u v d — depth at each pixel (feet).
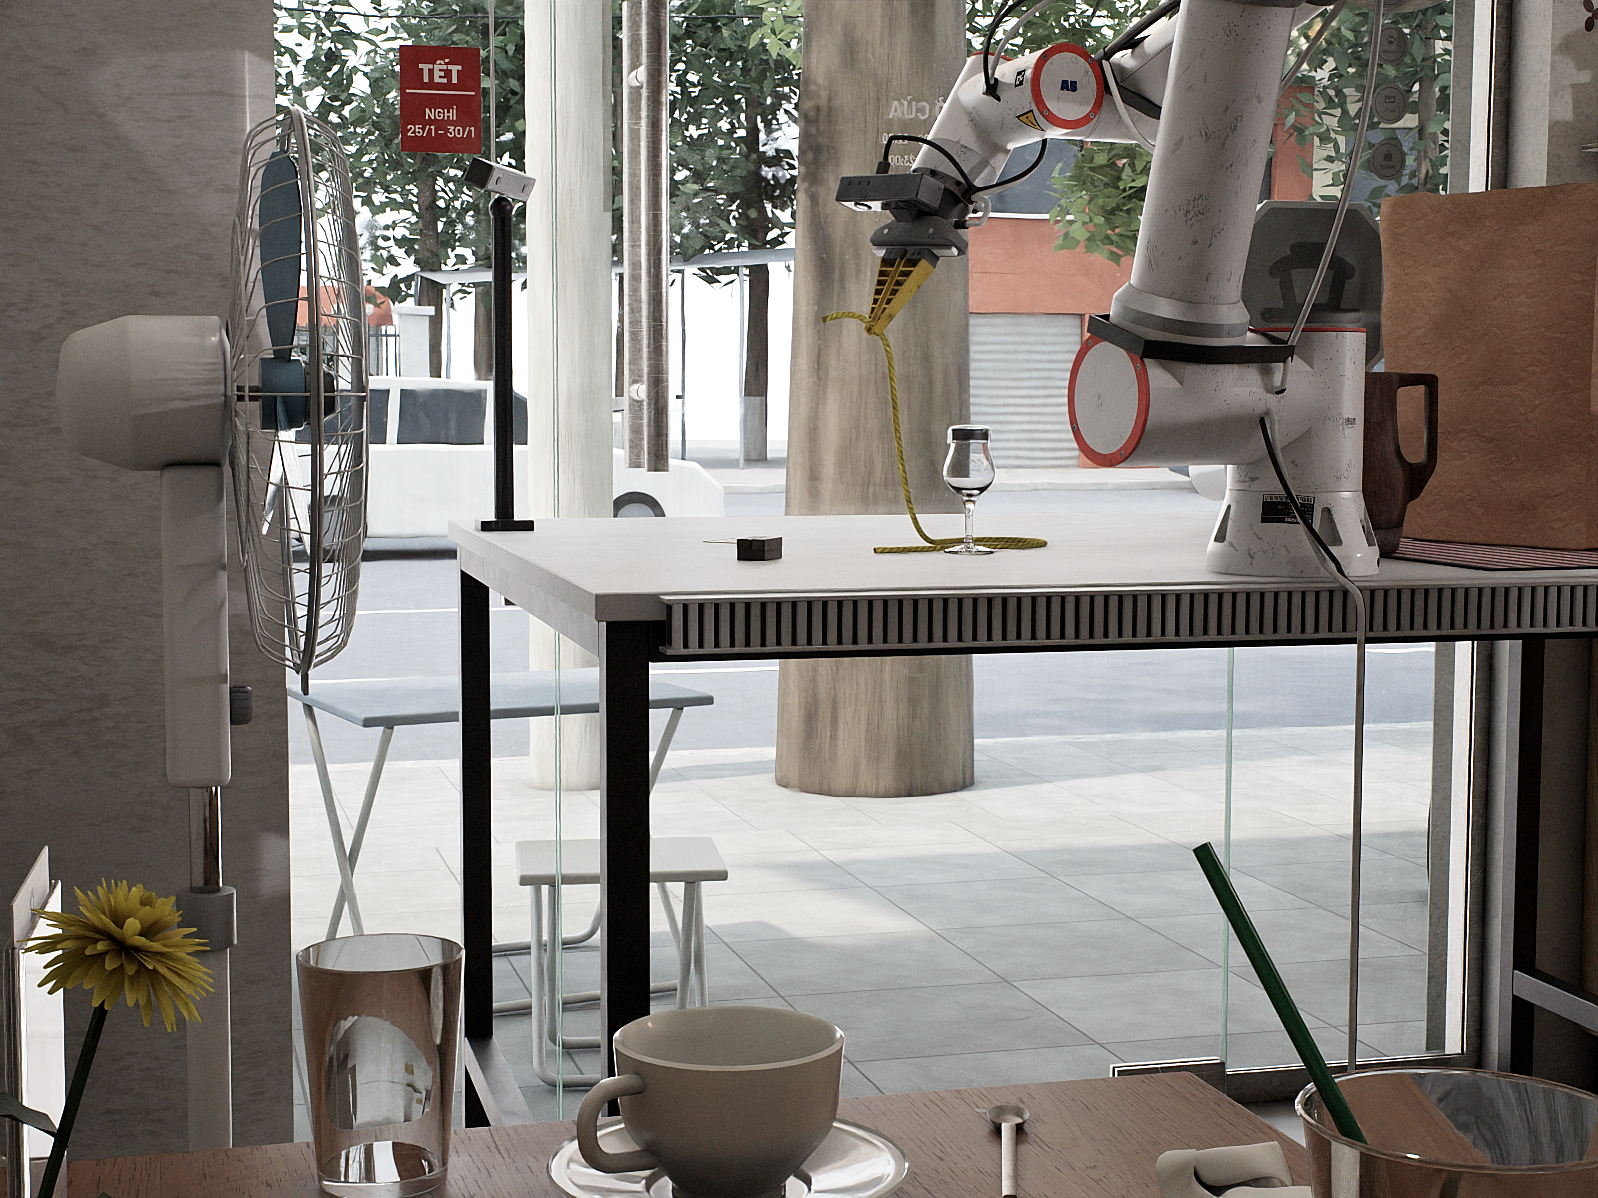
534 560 7.245
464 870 9.474
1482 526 7.945
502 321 8.734
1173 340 6.408
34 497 6.698
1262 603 6.482
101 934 1.782
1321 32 6.289
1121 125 7.403
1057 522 9.393
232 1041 6.975
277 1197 3.153
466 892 9.483
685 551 7.665
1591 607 6.723
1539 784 10.649
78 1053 6.862
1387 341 8.199
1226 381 6.499
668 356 9.819
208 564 5.519
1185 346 6.400
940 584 6.398
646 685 6.198
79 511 6.733
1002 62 7.573
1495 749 11.191
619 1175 3.129
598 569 6.893
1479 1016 11.354
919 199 7.287
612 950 6.237
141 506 6.776
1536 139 10.768
